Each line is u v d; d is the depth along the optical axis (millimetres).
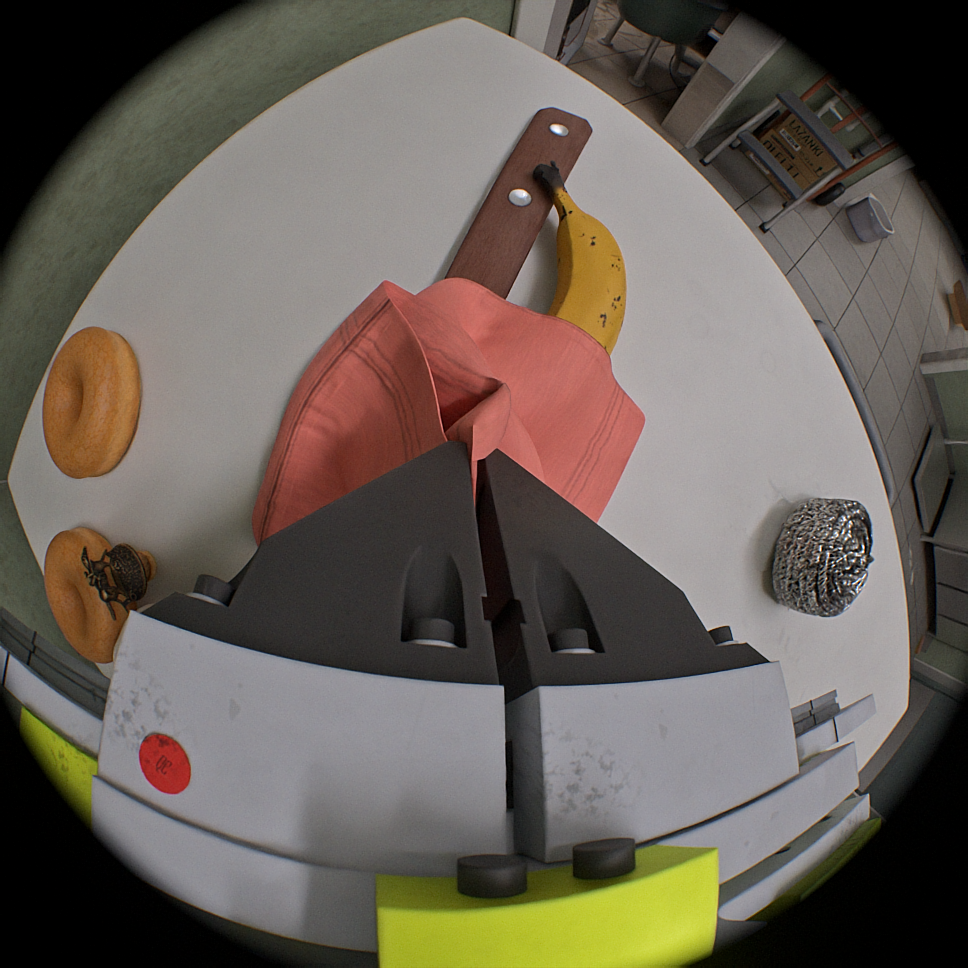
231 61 119
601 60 950
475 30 165
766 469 198
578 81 174
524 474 88
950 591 981
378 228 177
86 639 142
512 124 176
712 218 186
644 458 193
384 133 172
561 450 179
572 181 181
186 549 183
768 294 191
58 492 173
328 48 165
